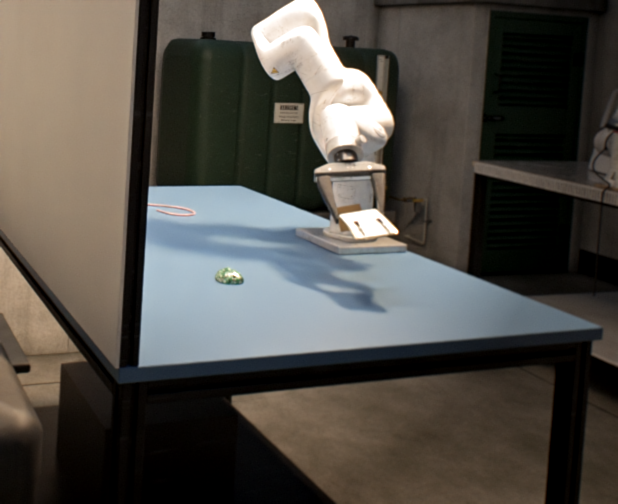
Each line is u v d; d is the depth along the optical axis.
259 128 4.777
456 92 5.081
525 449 2.844
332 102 1.923
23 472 0.728
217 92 4.678
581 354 1.415
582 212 5.326
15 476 0.723
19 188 1.713
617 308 3.800
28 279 1.675
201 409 1.937
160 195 2.415
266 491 2.064
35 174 1.584
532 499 2.519
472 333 1.336
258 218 2.159
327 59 1.834
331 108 1.762
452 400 3.221
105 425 1.831
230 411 1.935
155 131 5.374
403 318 1.394
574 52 5.226
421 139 5.373
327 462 2.680
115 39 1.161
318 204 4.958
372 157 1.879
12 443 0.725
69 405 2.081
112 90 1.166
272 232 2.002
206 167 4.687
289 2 5.622
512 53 5.939
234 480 1.928
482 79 5.010
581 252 5.323
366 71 5.003
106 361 1.167
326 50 1.856
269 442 2.323
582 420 1.414
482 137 5.038
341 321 1.361
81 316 1.268
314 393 3.218
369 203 1.885
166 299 1.429
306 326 1.327
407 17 5.551
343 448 2.781
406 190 5.497
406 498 2.486
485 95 5.025
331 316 1.384
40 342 3.457
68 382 2.097
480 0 4.893
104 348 1.159
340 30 5.762
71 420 2.060
